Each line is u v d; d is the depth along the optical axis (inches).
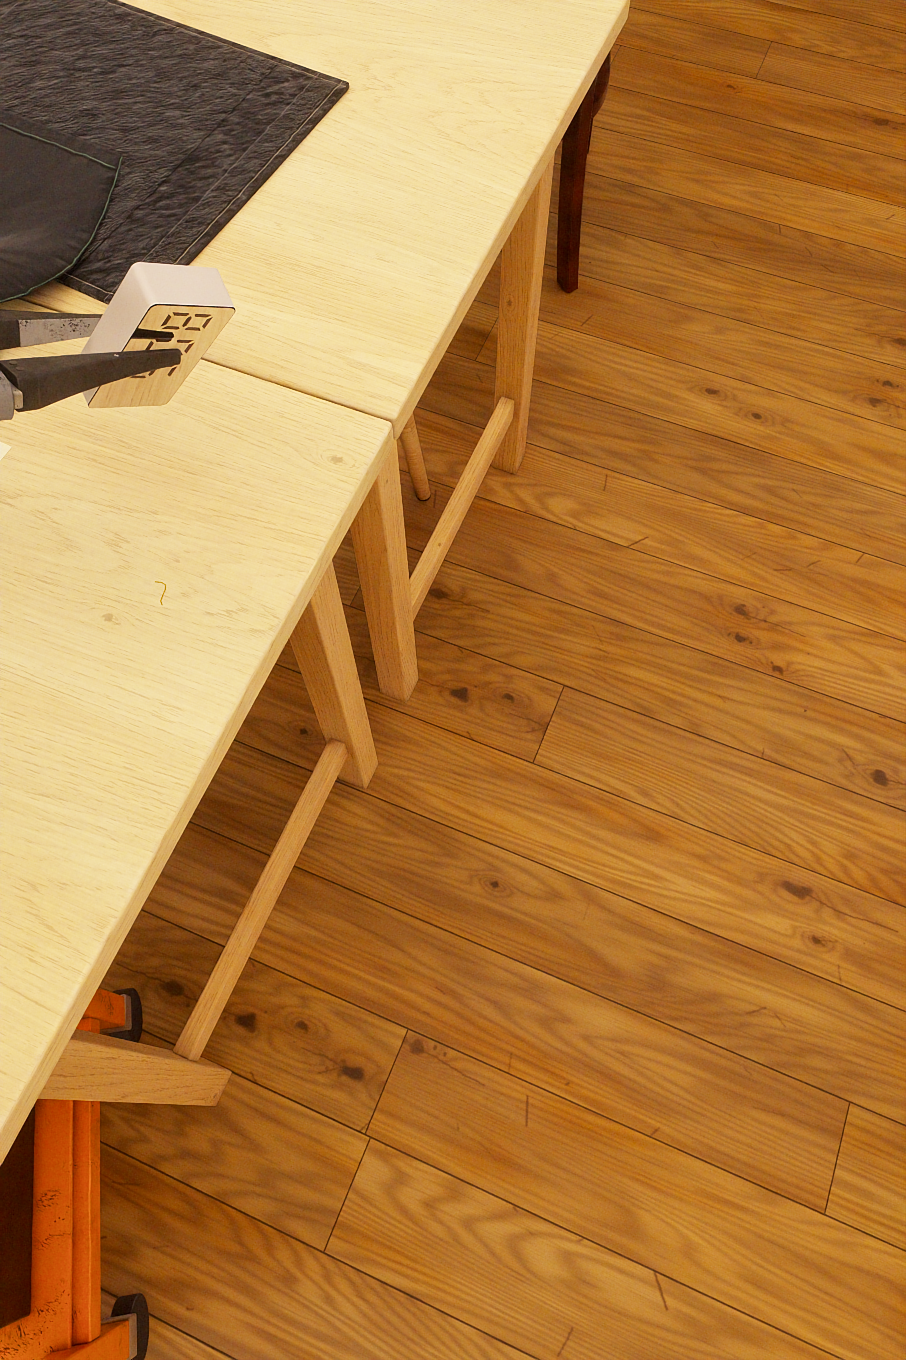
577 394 65.83
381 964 50.17
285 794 54.09
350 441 29.10
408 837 52.99
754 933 50.65
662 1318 43.57
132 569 27.29
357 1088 47.70
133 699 25.61
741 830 52.98
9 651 26.24
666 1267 44.39
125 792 24.53
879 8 83.26
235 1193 45.82
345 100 35.67
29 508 28.20
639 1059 48.13
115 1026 45.45
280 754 55.09
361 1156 46.43
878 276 70.14
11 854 23.88
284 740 55.45
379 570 42.97
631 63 80.48
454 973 49.95
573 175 61.75
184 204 33.21
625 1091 47.52
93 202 33.02
